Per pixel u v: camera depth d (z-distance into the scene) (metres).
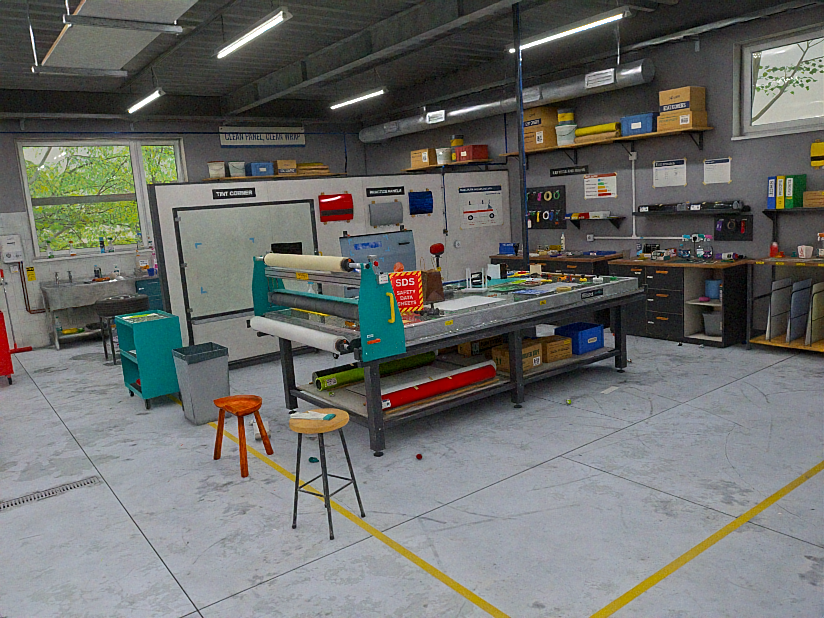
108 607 3.005
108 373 7.678
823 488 3.641
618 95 8.035
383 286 4.258
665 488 3.777
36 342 9.662
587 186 8.617
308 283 7.455
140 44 4.139
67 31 3.749
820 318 6.347
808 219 6.522
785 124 6.686
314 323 4.876
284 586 3.071
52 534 3.758
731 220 7.103
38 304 9.633
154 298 10.051
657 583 2.886
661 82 7.555
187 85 9.966
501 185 9.674
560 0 6.902
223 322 7.321
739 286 6.877
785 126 6.689
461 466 4.294
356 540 3.444
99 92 9.863
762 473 3.878
